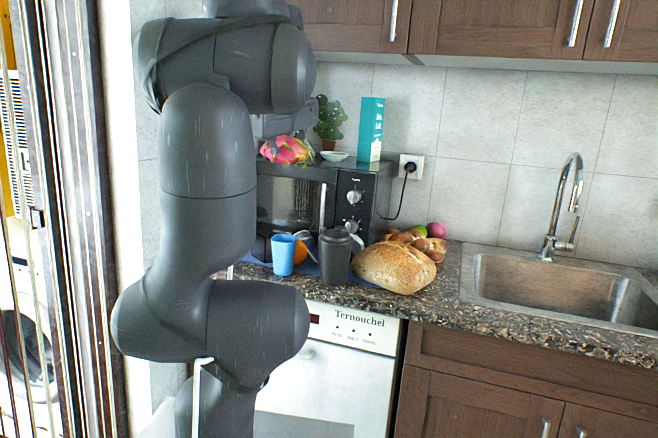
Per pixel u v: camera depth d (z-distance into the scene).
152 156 1.049
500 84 1.391
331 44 1.201
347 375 1.156
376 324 1.088
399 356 1.184
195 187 0.442
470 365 1.034
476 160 1.469
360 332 1.107
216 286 0.549
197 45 0.472
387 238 1.356
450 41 1.107
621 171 1.343
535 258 1.401
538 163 1.411
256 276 1.123
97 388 1.191
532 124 1.389
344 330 1.120
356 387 1.157
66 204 1.095
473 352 1.032
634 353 0.876
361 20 1.169
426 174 1.532
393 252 1.083
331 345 1.151
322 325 1.137
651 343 0.915
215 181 0.444
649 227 1.356
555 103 1.355
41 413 1.561
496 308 1.031
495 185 1.469
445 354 1.056
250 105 0.504
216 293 0.538
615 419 0.958
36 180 1.055
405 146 1.531
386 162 1.464
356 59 1.390
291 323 0.536
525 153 1.416
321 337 1.147
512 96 1.388
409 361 1.082
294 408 1.239
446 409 1.090
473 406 1.066
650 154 1.310
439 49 1.119
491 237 1.513
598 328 0.965
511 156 1.431
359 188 1.250
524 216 1.463
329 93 1.570
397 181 1.570
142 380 1.171
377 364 1.120
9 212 1.946
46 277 1.126
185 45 0.472
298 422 0.857
